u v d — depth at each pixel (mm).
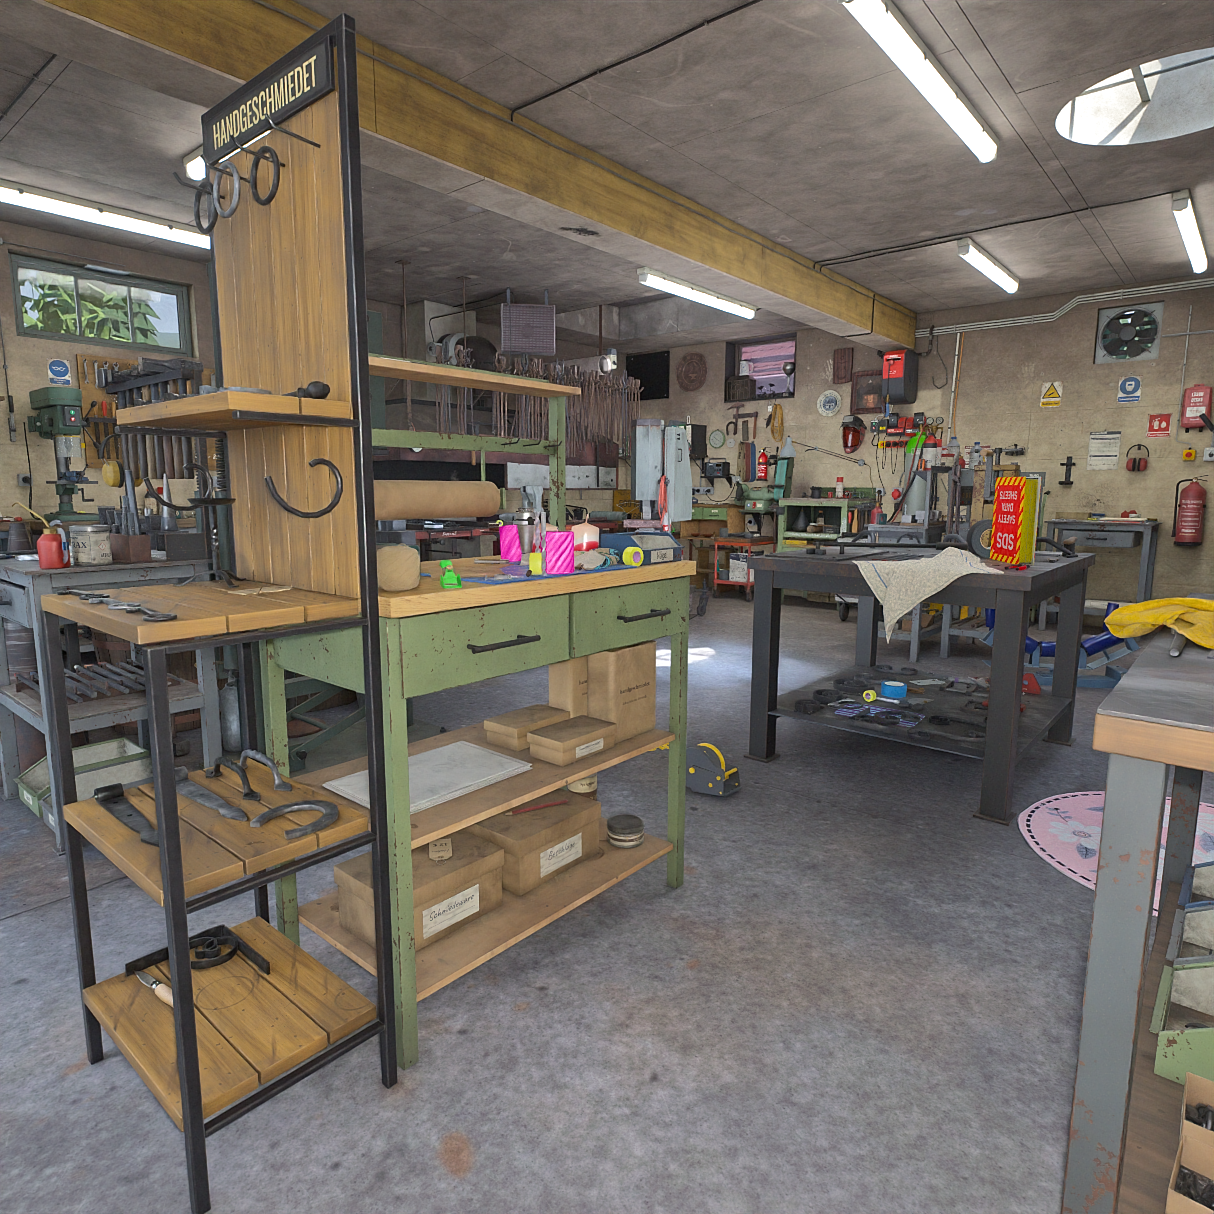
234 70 2366
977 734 2780
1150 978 1404
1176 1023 1280
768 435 7904
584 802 2019
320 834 1270
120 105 3162
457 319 6683
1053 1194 1200
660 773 2963
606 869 1950
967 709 3058
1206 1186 959
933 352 6782
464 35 2662
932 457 4776
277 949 1557
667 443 5792
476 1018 1591
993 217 4417
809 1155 1268
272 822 1311
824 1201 1186
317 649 1509
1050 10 2508
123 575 2346
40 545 2183
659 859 2277
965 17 2548
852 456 7357
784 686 4276
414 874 1639
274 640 1622
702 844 2374
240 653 1600
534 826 1874
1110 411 5989
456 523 5987
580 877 1910
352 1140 1293
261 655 1639
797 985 1702
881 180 3895
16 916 1961
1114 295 5876
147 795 1434
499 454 5763
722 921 1952
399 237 4818
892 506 7163
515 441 2106
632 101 3110
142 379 2618
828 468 7526
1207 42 2682
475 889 1711
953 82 2939
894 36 2515
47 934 1883
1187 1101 1102
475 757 1831
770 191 4046
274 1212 1164
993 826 2510
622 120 3272
